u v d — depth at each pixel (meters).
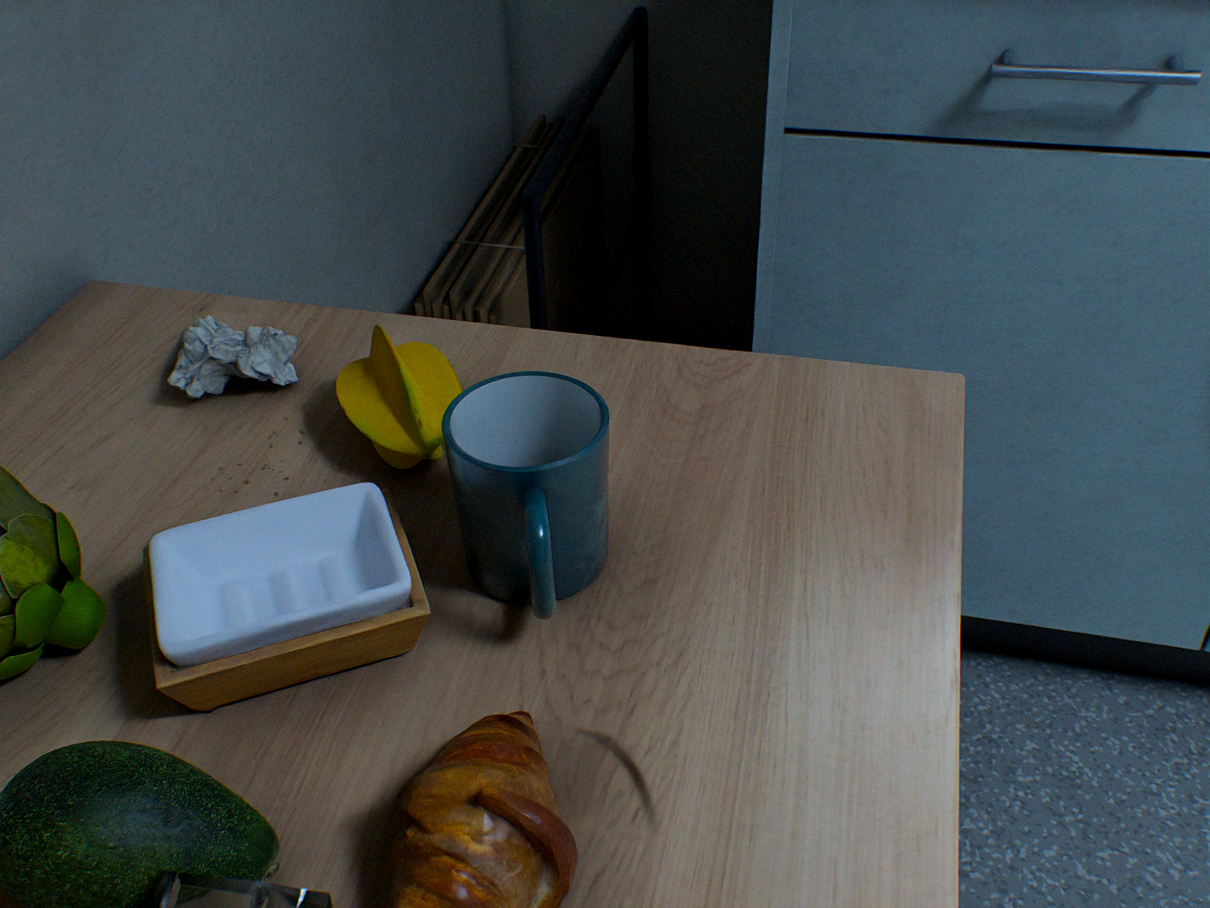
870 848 0.522
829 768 0.553
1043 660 1.573
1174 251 1.135
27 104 0.831
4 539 0.565
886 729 0.569
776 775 0.551
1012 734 1.485
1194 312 1.167
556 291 1.641
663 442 0.740
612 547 0.669
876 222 1.181
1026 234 1.156
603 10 1.726
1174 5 1.011
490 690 0.593
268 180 1.152
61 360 0.824
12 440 0.757
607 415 0.605
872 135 1.140
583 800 0.543
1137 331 1.191
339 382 0.732
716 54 1.728
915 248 1.189
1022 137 1.101
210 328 0.787
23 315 0.849
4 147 0.814
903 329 1.246
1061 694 1.530
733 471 0.717
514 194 1.583
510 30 1.775
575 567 0.625
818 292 1.242
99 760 0.480
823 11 1.073
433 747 0.568
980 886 1.331
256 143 1.123
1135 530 1.335
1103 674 1.554
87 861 0.461
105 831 0.464
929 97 1.097
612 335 2.057
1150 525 1.327
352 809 0.543
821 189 1.173
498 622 0.628
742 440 0.739
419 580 0.601
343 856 0.525
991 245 1.170
